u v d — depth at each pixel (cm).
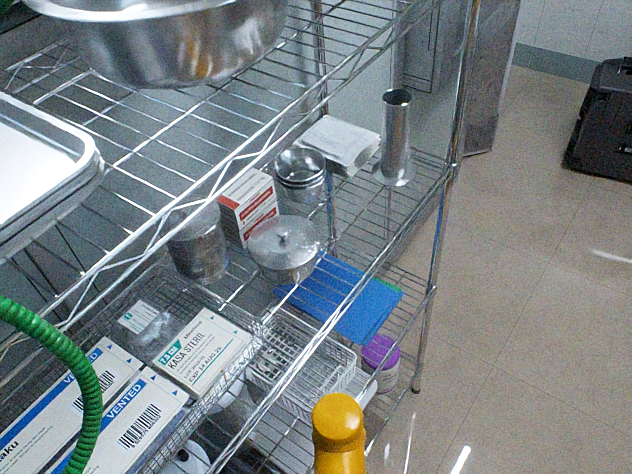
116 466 68.3
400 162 106.8
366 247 201.5
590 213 248.5
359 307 140.1
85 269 91.1
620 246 234.2
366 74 146.3
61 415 73.6
